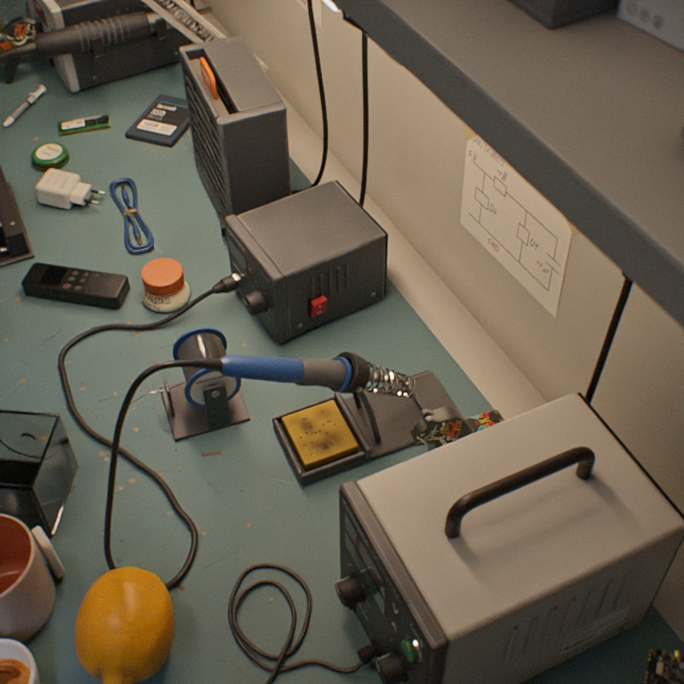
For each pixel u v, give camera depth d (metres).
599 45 0.410
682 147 0.358
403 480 0.675
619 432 0.818
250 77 1.003
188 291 1.016
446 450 0.692
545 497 0.663
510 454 0.689
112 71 1.299
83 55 1.262
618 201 0.337
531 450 0.691
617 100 0.381
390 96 0.994
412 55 0.429
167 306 1.000
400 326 0.987
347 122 1.121
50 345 0.977
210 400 0.865
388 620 0.664
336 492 0.848
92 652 0.688
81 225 1.108
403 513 0.656
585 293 0.791
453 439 0.799
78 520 0.832
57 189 1.111
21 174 1.178
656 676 0.705
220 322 0.996
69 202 1.120
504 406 0.914
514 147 0.378
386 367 0.949
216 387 0.855
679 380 0.717
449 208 0.961
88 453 0.882
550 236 0.809
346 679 0.730
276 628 0.760
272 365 0.765
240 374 0.749
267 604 0.774
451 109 0.414
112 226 1.106
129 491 0.852
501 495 0.629
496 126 0.385
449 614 0.604
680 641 0.746
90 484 0.858
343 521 0.692
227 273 1.047
